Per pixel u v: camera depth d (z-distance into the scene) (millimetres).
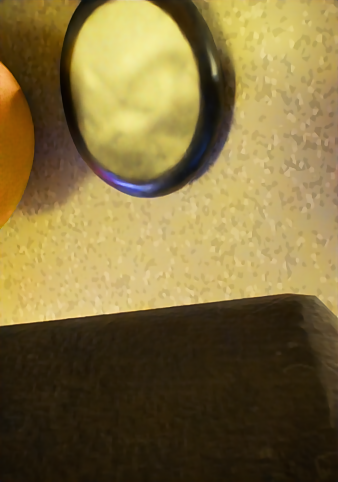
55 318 271
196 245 239
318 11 204
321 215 220
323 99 210
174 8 209
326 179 216
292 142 217
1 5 243
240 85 219
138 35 215
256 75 216
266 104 217
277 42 211
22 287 273
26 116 223
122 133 226
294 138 217
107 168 231
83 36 222
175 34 210
